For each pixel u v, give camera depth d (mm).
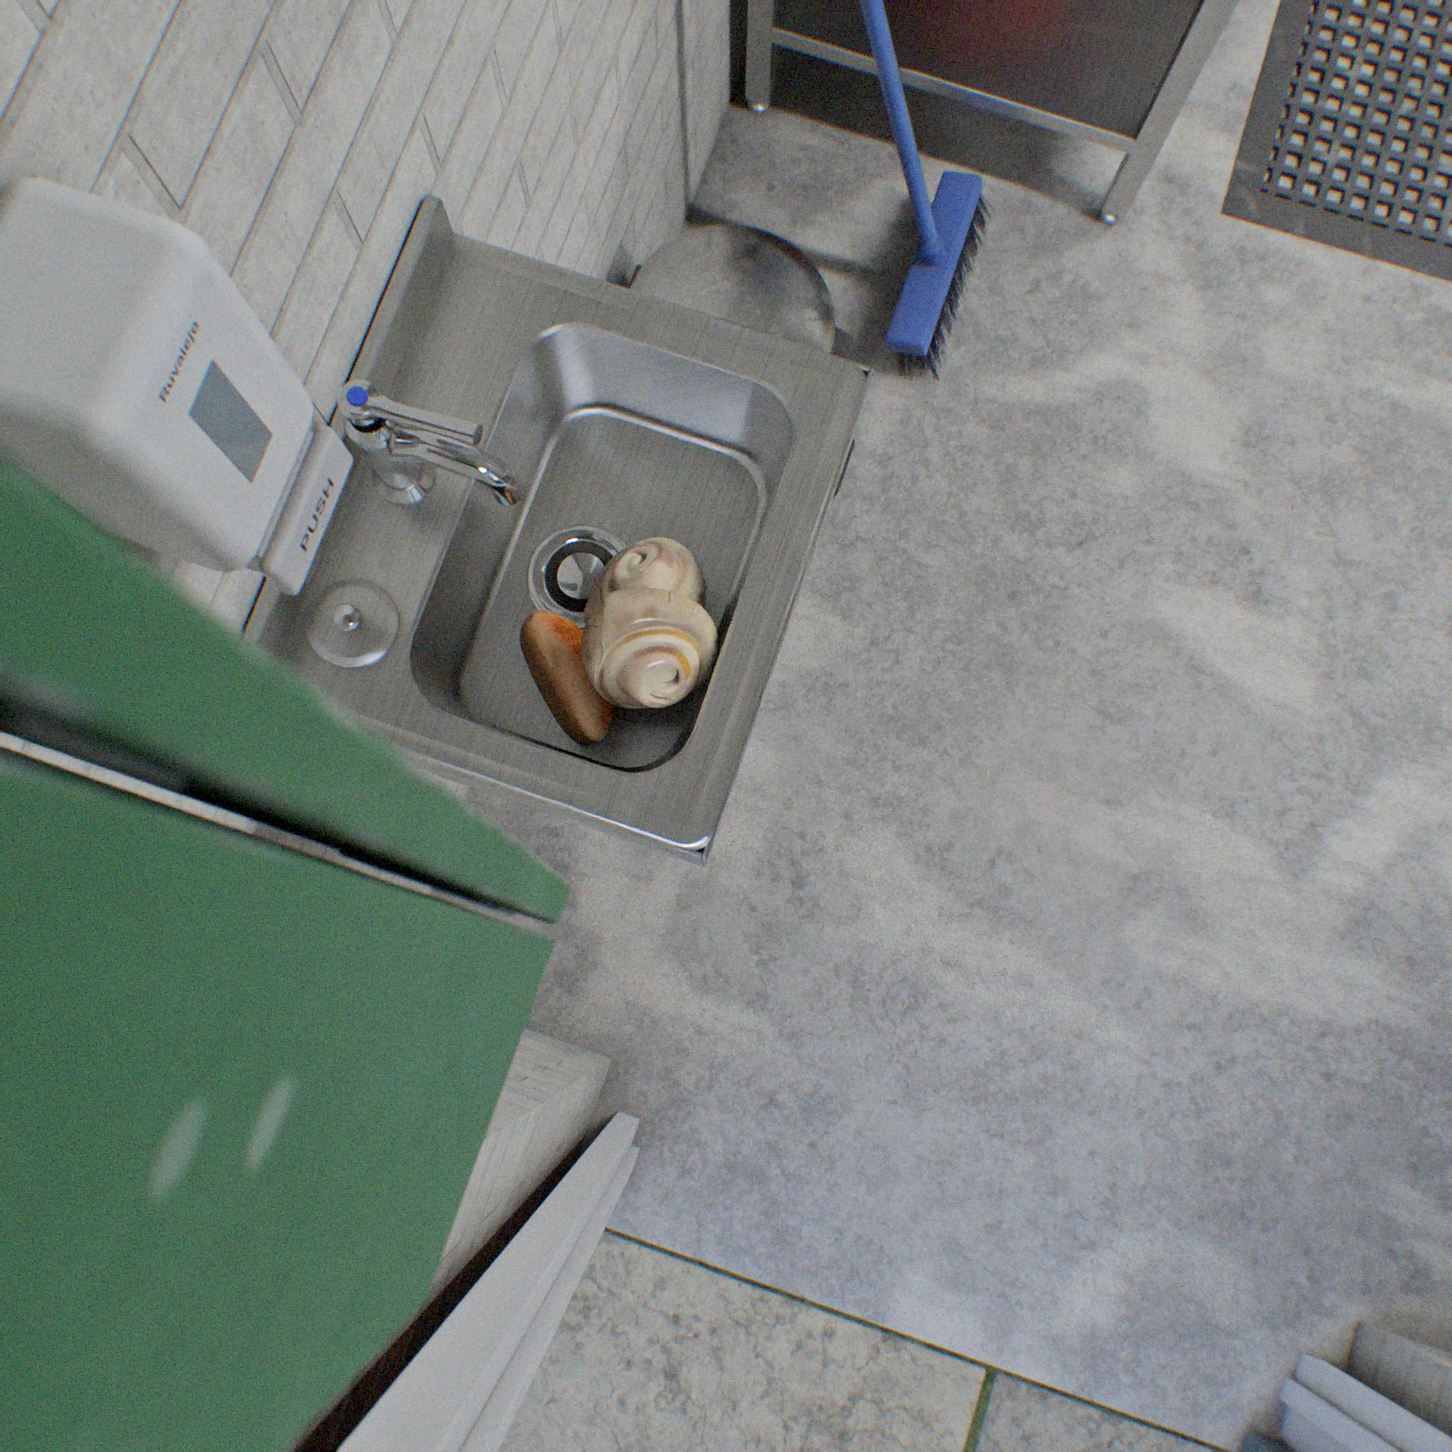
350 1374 353
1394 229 2064
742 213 2071
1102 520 1989
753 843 1901
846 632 1956
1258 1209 1819
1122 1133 1835
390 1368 758
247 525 729
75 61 632
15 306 587
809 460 1081
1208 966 1875
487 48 1103
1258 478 2002
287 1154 224
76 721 119
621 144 1583
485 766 1034
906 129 1684
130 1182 161
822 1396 1775
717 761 1037
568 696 1094
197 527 685
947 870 1896
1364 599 1970
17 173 619
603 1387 1775
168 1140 169
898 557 1976
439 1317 901
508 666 1175
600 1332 1787
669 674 1056
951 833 1905
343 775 191
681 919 1881
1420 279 2060
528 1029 1839
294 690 163
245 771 156
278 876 176
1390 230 2063
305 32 821
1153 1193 1821
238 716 149
